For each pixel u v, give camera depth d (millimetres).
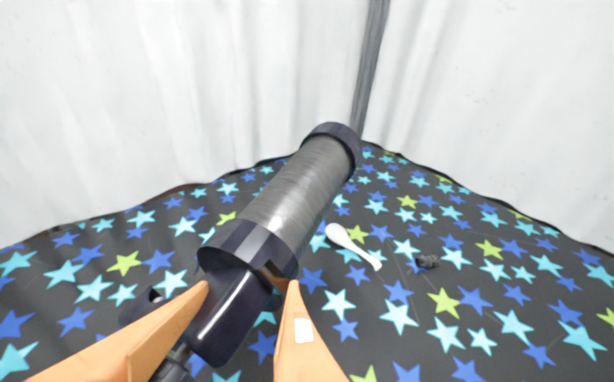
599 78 525
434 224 637
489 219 666
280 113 786
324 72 828
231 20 573
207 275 169
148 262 497
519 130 638
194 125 624
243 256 144
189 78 566
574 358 401
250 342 392
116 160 554
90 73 464
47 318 402
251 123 736
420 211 676
